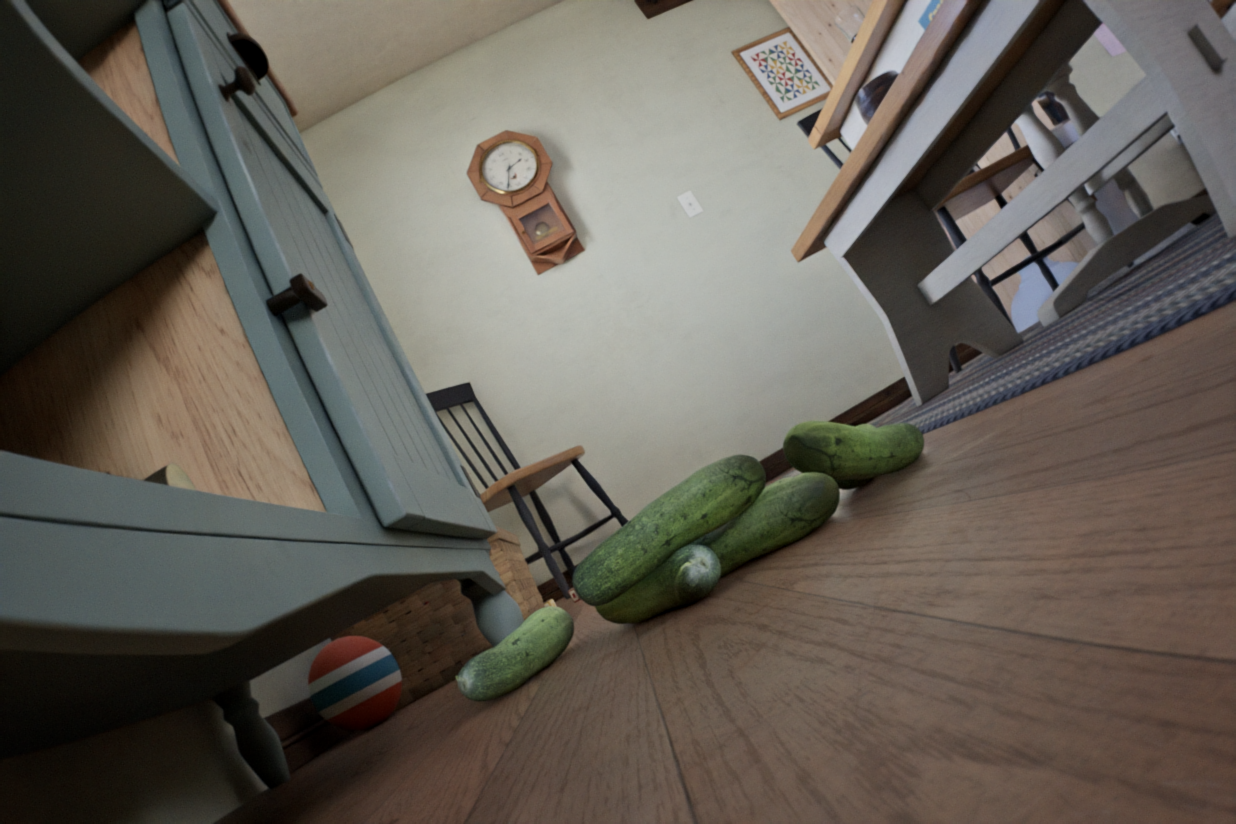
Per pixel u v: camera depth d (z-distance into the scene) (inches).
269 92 38.45
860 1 141.38
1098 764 3.84
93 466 21.01
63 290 20.11
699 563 21.92
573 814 8.76
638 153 139.19
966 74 40.55
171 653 9.63
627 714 12.82
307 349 22.46
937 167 63.67
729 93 141.28
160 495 10.43
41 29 12.01
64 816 22.43
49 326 21.09
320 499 20.94
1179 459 8.11
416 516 22.97
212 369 21.47
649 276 135.65
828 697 8.06
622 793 8.62
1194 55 28.70
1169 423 9.89
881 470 25.31
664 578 22.85
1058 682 5.18
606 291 135.18
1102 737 4.09
